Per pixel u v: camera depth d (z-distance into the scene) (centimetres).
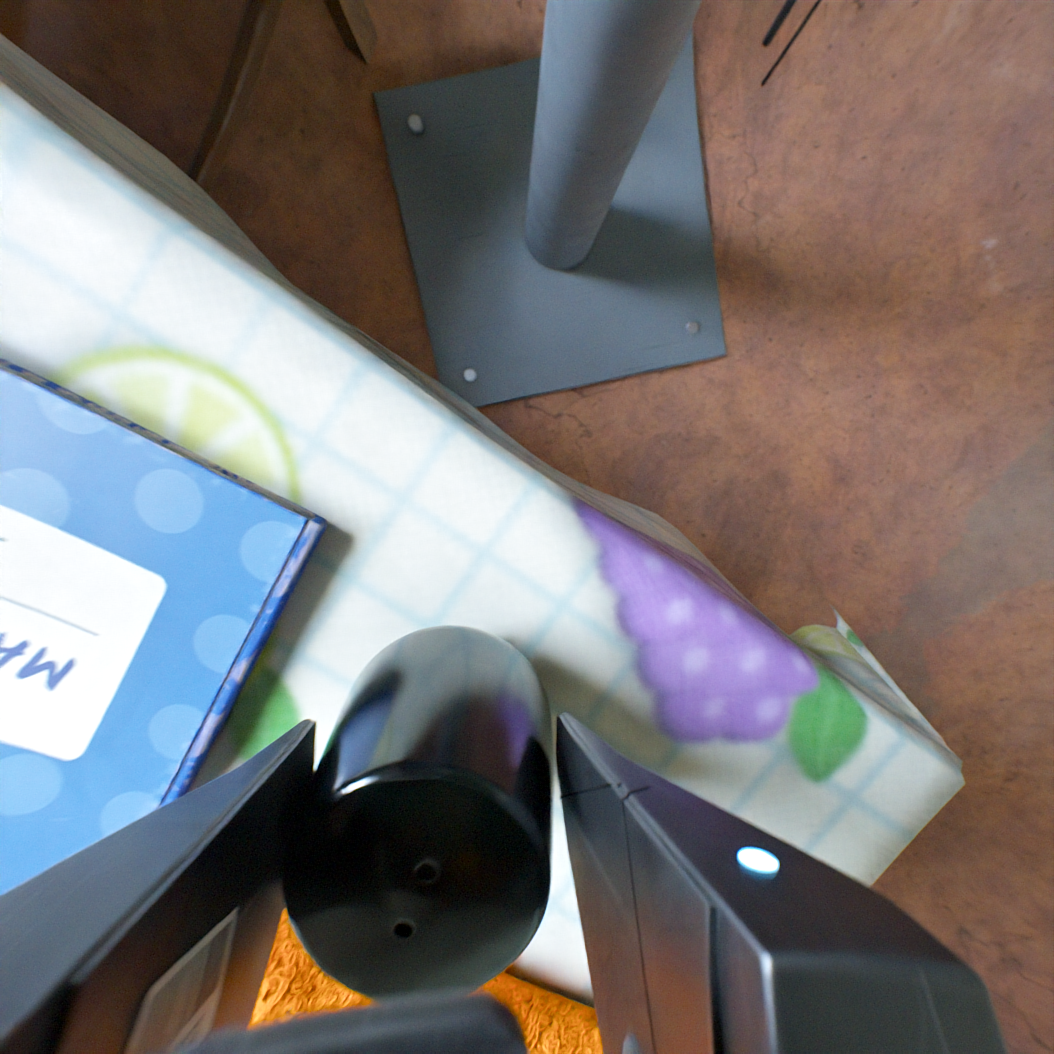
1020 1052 113.6
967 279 89.7
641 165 84.0
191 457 16.5
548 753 12.9
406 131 82.3
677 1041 7.1
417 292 87.3
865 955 5.7
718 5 82.3
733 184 86.1
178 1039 7.3
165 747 17.1
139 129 82.7
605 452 92.6
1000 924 110.1
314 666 17.8
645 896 8.0
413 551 17.3
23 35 48.4
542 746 12.6
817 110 84.9
